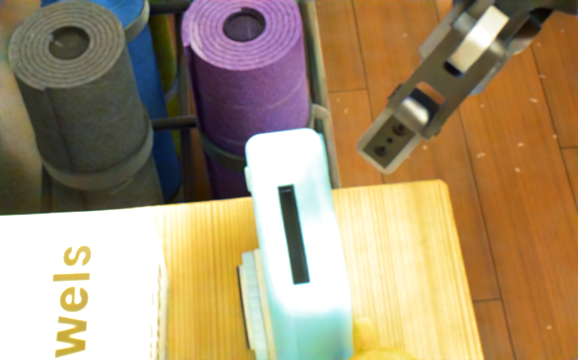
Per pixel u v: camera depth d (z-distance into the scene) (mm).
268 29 1139
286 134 724
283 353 691
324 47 1941
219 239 831
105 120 1173
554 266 1659
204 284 811
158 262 768
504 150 1782
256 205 700
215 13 1159
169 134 1515
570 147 1771
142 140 1236
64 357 698
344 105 1867
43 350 702
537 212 1713
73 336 706
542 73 1857
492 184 1749
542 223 1701
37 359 699
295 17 1152
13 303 724
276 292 662
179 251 829
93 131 1178
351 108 1862
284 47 1123
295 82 1160
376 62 1910
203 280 813
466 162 1777
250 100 1145
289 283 663
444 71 567
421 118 580
